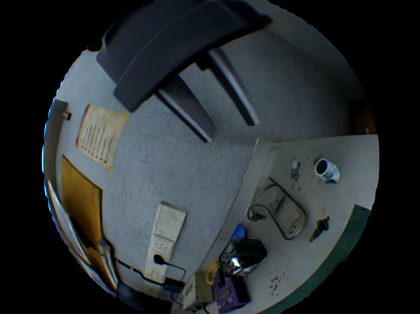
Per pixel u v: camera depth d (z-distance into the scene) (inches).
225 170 16.20
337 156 5.23
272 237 8.55
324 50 10.17
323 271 2.22
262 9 8.53
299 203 7.52
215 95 15.63
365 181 2.40
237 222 15.15
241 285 7.22
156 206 15.71
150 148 15.31
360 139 3.19
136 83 2.30
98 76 13.49
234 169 16.28
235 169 16.29
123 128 14.82
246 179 14.93
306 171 7.97
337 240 2.93
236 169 16.30
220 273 9.80
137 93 2.52
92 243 14.03
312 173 7.27
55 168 12.61
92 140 14.27
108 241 15.19
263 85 16.07
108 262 13.11
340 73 12.37
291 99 16.55
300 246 5.43
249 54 15.65
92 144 14.31
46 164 7.20
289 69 16.33
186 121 3.69
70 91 12.27
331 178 4.58
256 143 15.06
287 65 16.27
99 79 13.61
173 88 3.23
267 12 9.03
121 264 15.55
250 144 16.30
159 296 16.68
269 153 14.92
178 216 14.75
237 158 16.25
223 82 2.56
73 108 13.14
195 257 16.55
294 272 4.35
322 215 5.04
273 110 16.36
